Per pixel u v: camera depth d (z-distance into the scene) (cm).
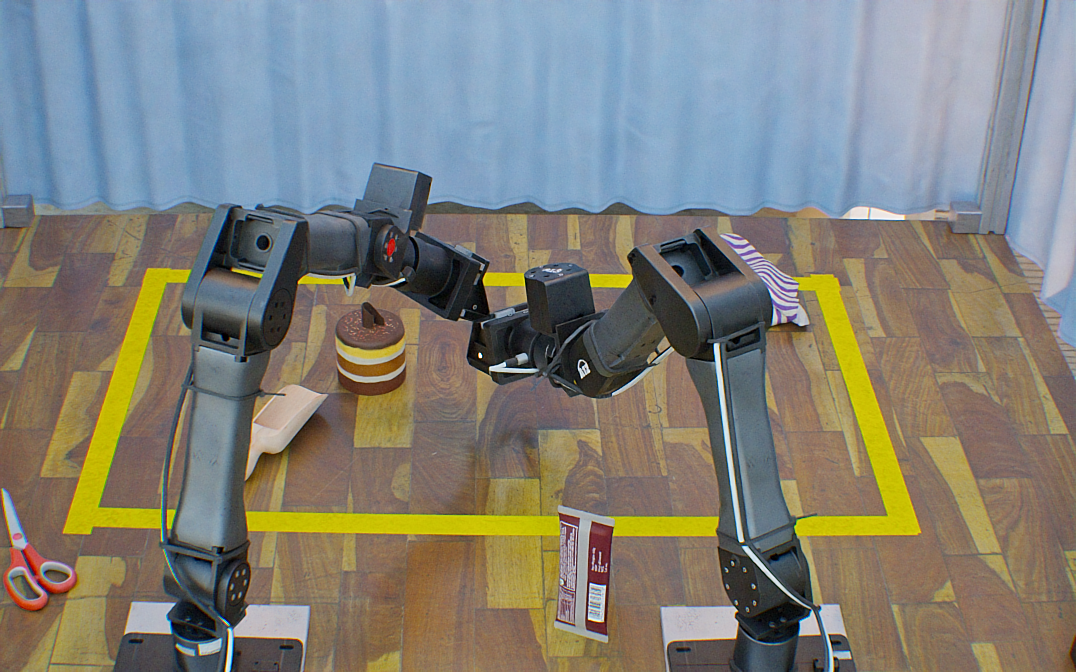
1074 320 213.5
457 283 183.4
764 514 153.9
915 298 223.9
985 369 209.9
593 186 238.8
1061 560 178.6
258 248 152.9
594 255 230.8
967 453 194.9
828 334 215.8
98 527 179.1
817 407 202.1
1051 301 222.7
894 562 178.1
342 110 231.8
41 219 235.9
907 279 228.0
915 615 171.0
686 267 157.4
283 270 148.4
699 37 227.9
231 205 151.8
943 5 225.7
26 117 231.5
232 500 152.3
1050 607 172.1
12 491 183.7
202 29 223.2
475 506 184.7
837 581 175.4
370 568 175.4
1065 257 218.0
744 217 241.1
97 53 224.6
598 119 232.8
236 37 224.5
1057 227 217.7
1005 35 224.6
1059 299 221.2
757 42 226.7
